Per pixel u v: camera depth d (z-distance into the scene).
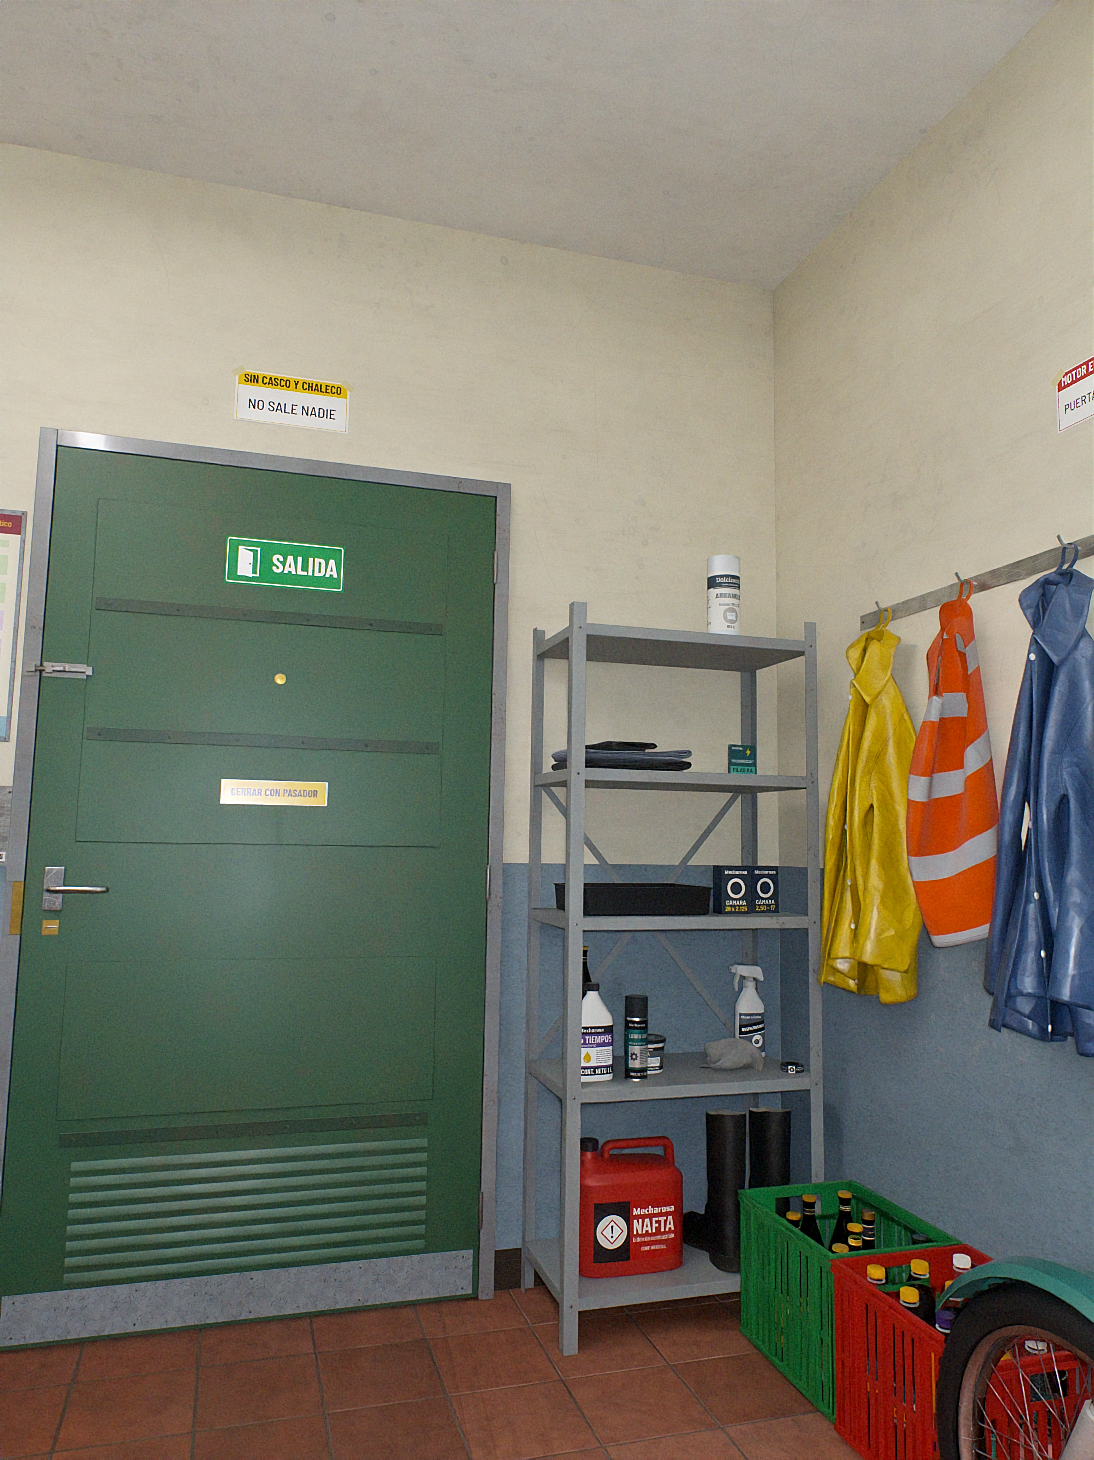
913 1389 1.853
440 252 2.884
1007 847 1.854
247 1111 2.459
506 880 2.749
